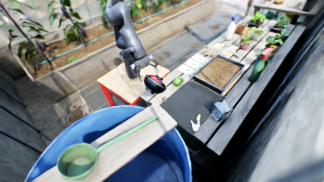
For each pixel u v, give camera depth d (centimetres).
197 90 99.5
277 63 115.5
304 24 165.8
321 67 79.7
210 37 292.4
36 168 55.4
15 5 295.2
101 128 78.5
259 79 104.3
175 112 88.4
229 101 92.3
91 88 209.3
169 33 293.5
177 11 299.5
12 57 216.5
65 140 64.9
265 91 190.8
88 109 184.2
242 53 126.8
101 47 216.1
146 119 64.4
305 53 85.7
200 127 81.1
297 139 49.6
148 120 61.5
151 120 61.8
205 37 293.3
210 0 342.1
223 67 109.1
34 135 163.1
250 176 75.1
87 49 213.8
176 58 248.7
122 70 128.1
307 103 63.1
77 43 227.1
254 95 94.6
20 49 170.9
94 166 47.1
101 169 51.3
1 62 211.3
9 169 98.4
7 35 268.4
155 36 269.5
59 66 188.3
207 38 290.2
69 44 225.5
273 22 164.9
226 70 106.8
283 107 106.5
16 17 298.9
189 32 310.6
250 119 164.0
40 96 203.6
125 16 62.9
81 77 203.7
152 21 269.9
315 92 62.7
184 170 64.9
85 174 44.4
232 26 132.5
